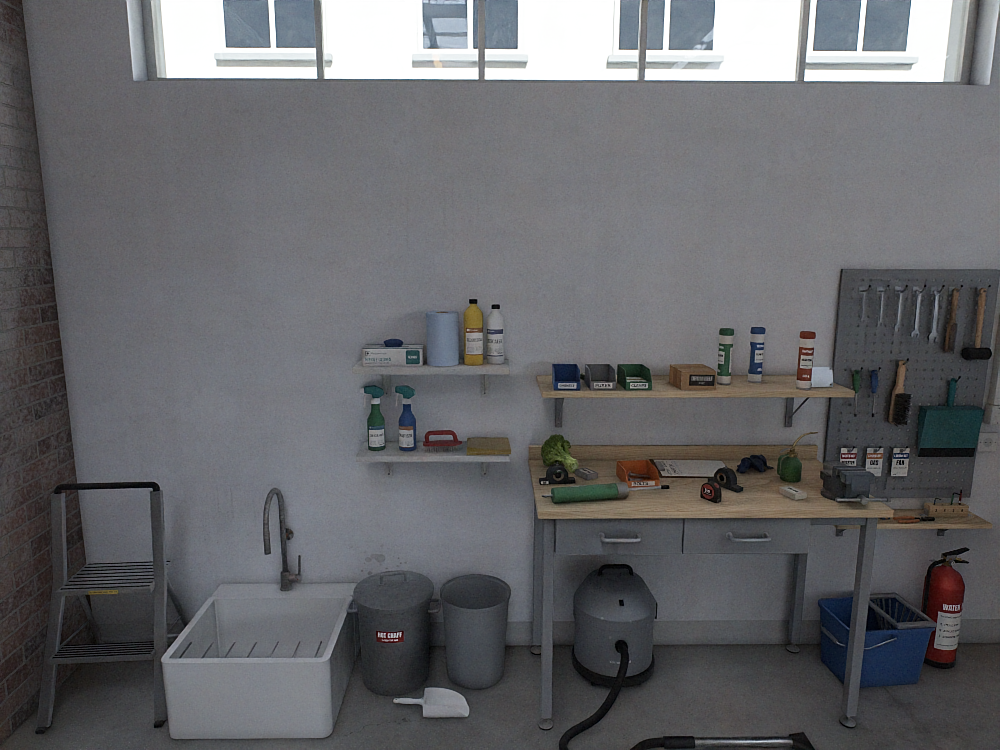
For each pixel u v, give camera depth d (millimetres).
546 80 2840
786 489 2566
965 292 2880
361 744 2544
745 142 2780
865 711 2728
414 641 2798
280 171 2776
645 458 2991
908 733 2606
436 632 3154
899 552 3113
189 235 2817
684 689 2861
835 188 2817
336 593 3000
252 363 2917
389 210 2810
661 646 3166
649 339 2921
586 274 2867
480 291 2874
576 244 2845
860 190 2820
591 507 2448
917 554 3116
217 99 2723
